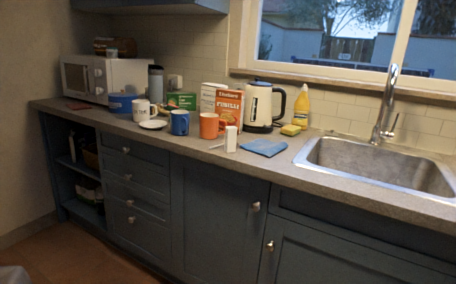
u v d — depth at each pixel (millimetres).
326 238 810
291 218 852
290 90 1335
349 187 724
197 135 1064
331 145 1176
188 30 1532
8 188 1465
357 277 801
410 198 685
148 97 1384
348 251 785
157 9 1373
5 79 1343
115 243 1584
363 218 744
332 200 768
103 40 1514
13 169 1470
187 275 1208
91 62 1366
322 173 801
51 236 1640
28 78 1443
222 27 1423
